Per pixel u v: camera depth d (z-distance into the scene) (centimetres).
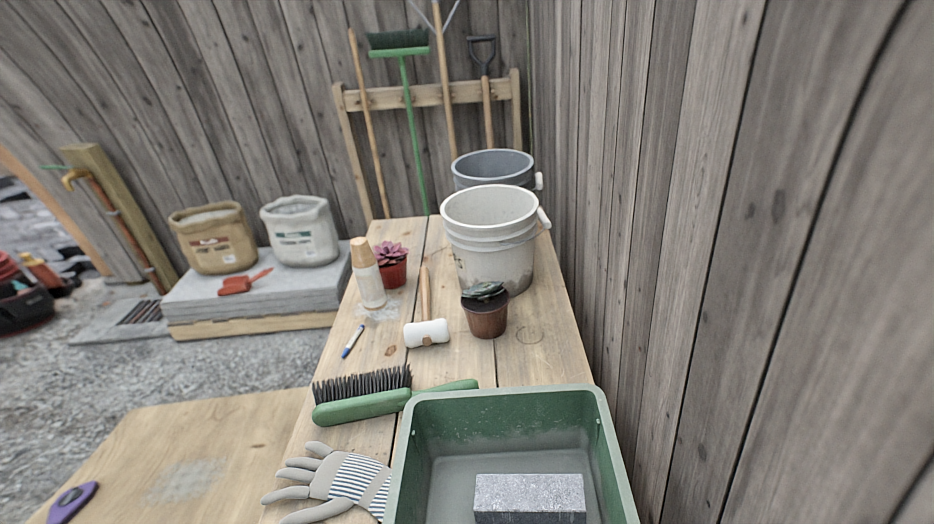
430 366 109.8
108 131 246.9
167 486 180.9
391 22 225.8
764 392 47.8
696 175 58.3
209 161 256.8
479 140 258.2
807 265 39.5
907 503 33.6
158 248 275.1
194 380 225.5
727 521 59.3
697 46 55.2
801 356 41.4
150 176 259.9
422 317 119.2
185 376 229.5
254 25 223.8
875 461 35.0
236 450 191.1
